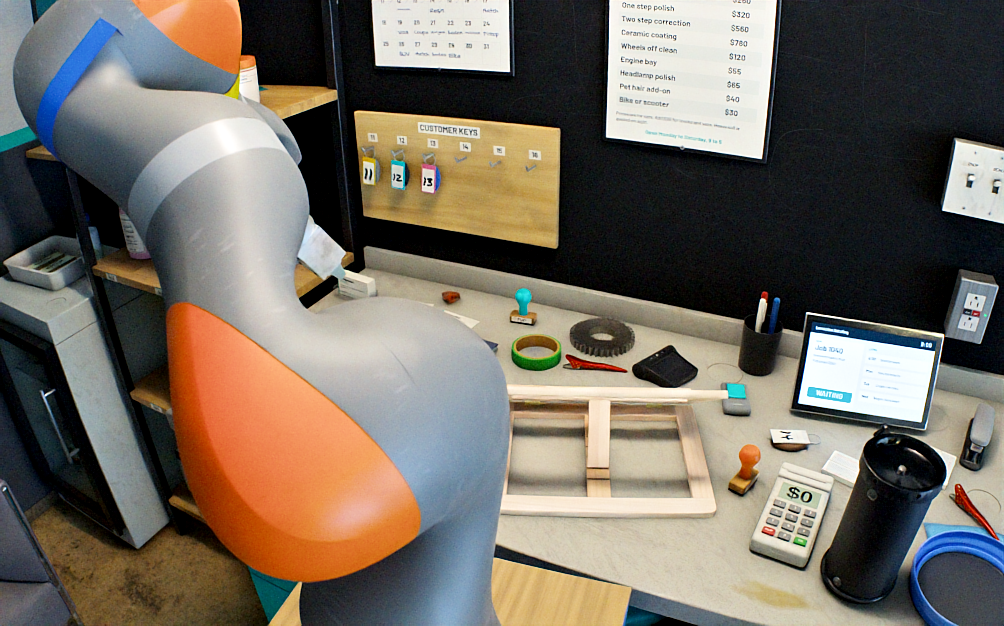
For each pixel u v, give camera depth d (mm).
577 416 1116
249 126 504
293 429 394
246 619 1772
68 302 1650
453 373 450
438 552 518
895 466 714
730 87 1103
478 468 469
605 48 1171
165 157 470
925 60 938
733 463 1008
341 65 1428
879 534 698
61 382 1626
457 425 442
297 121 1555
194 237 451
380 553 428
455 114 1368
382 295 1510
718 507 929
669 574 830
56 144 512
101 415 1763
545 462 1030
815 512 860
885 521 688
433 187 1423
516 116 1312
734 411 1104
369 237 1609
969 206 968
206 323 422
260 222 463
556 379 1220
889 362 1032
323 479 392
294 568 400
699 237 1254
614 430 1091
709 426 1089
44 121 504
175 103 493
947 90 940
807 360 1078
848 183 1084
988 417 968
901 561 720
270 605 1444
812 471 928
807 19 1000
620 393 893
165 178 468
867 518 706
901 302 1123
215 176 466
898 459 718
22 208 1863
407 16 1309
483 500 512
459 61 1305
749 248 1218
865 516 708
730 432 1072
